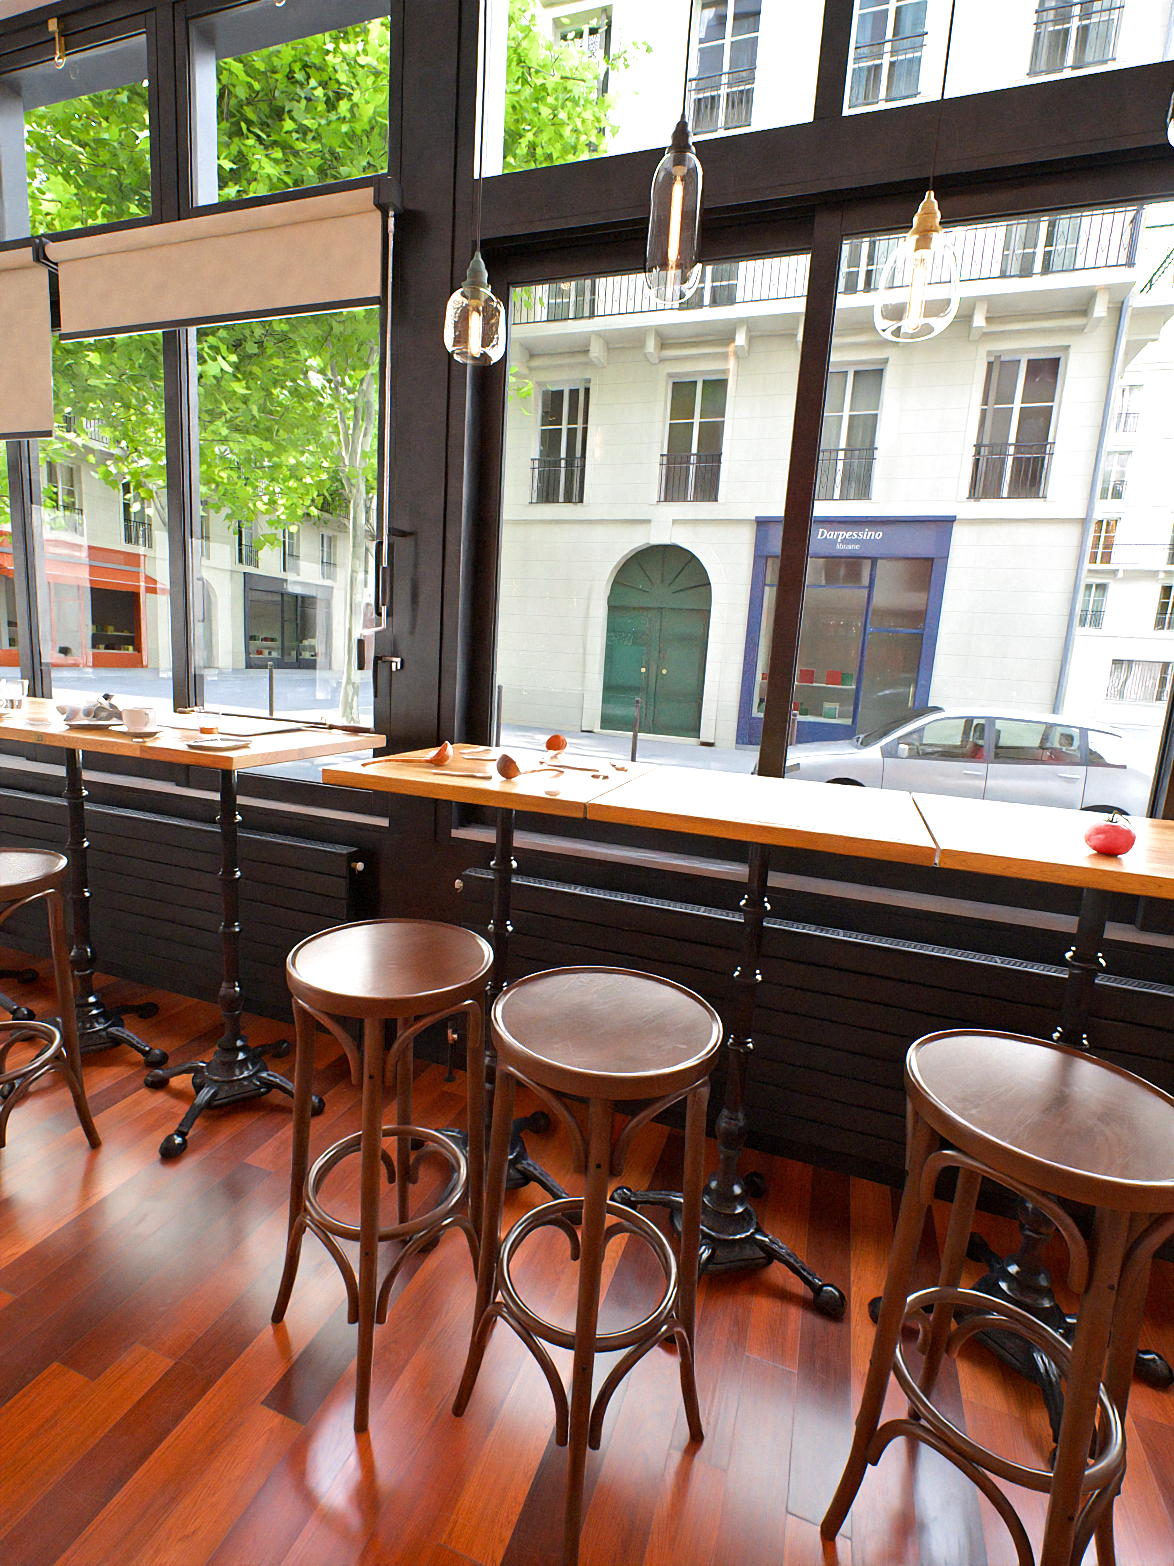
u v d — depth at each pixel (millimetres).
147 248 2420
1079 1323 952
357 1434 1335
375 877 2527
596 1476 1291
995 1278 1587
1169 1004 1706
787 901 2063
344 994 1248
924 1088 1071
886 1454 1357
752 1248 1713
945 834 1330
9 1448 1277
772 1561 1183
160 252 2405
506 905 1859
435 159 2117
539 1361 1179
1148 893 1132
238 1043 2235
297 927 2555
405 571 2340
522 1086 2440
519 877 2288
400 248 2200
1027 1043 1237
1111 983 1744
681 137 1607
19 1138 2047
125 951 2862
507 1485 1268
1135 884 1137
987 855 1202
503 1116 1265
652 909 2100
